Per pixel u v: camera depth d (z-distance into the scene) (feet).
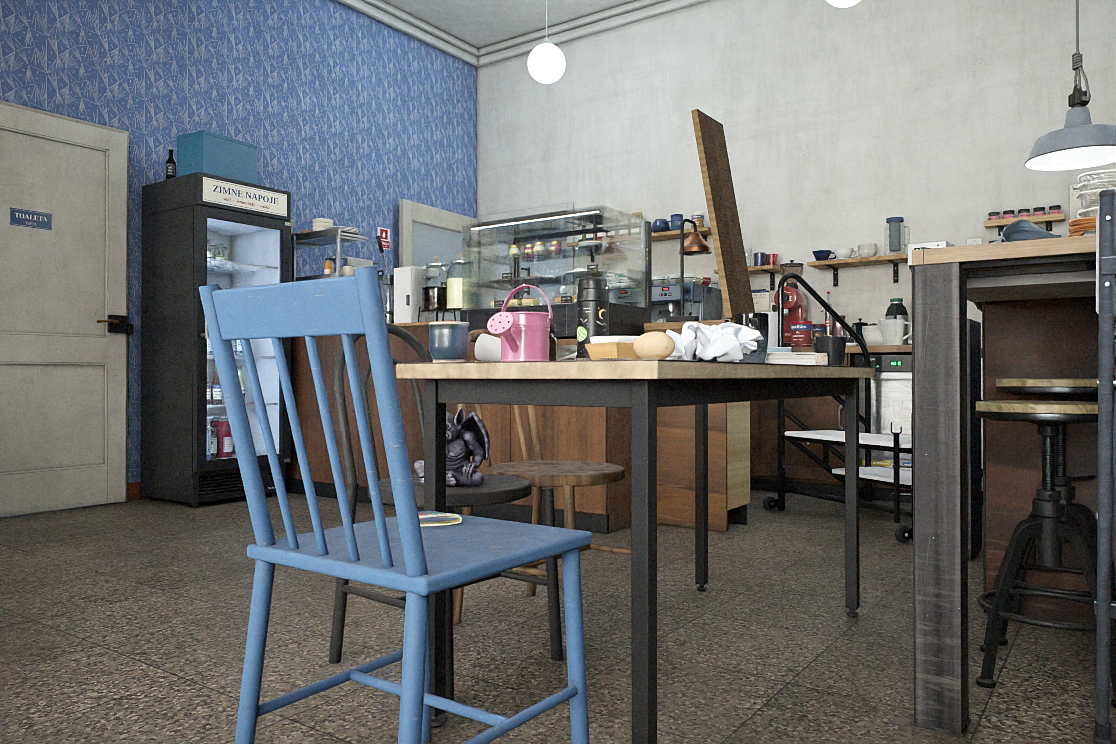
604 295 5.495
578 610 4.499
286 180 18.340
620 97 20.924
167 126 16.074
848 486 7.995
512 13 21.056
